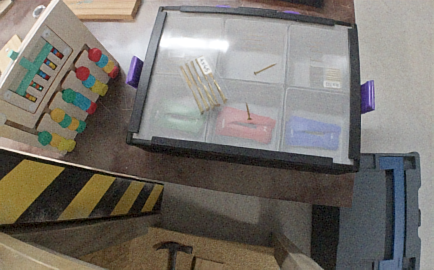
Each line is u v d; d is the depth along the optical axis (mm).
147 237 950
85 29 444
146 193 925
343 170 418
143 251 939
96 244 590
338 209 754
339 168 418
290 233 1057
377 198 740
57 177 447
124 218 775
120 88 577
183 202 1124
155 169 531
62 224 498
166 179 525
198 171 523
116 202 701
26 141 431
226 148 436
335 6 576
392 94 1139
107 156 547
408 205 722
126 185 755
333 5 577
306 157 421
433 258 958
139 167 535
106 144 552
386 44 1195
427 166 1051
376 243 711
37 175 394
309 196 493
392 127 1107
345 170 418
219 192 1120
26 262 255
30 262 254
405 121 1106
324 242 847
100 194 612
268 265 891
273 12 483
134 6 603
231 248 916
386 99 1137
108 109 569
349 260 710
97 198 599
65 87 469
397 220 720
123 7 603
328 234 826
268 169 512
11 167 335
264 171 512
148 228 956
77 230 509
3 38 662
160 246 914
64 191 471
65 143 518
